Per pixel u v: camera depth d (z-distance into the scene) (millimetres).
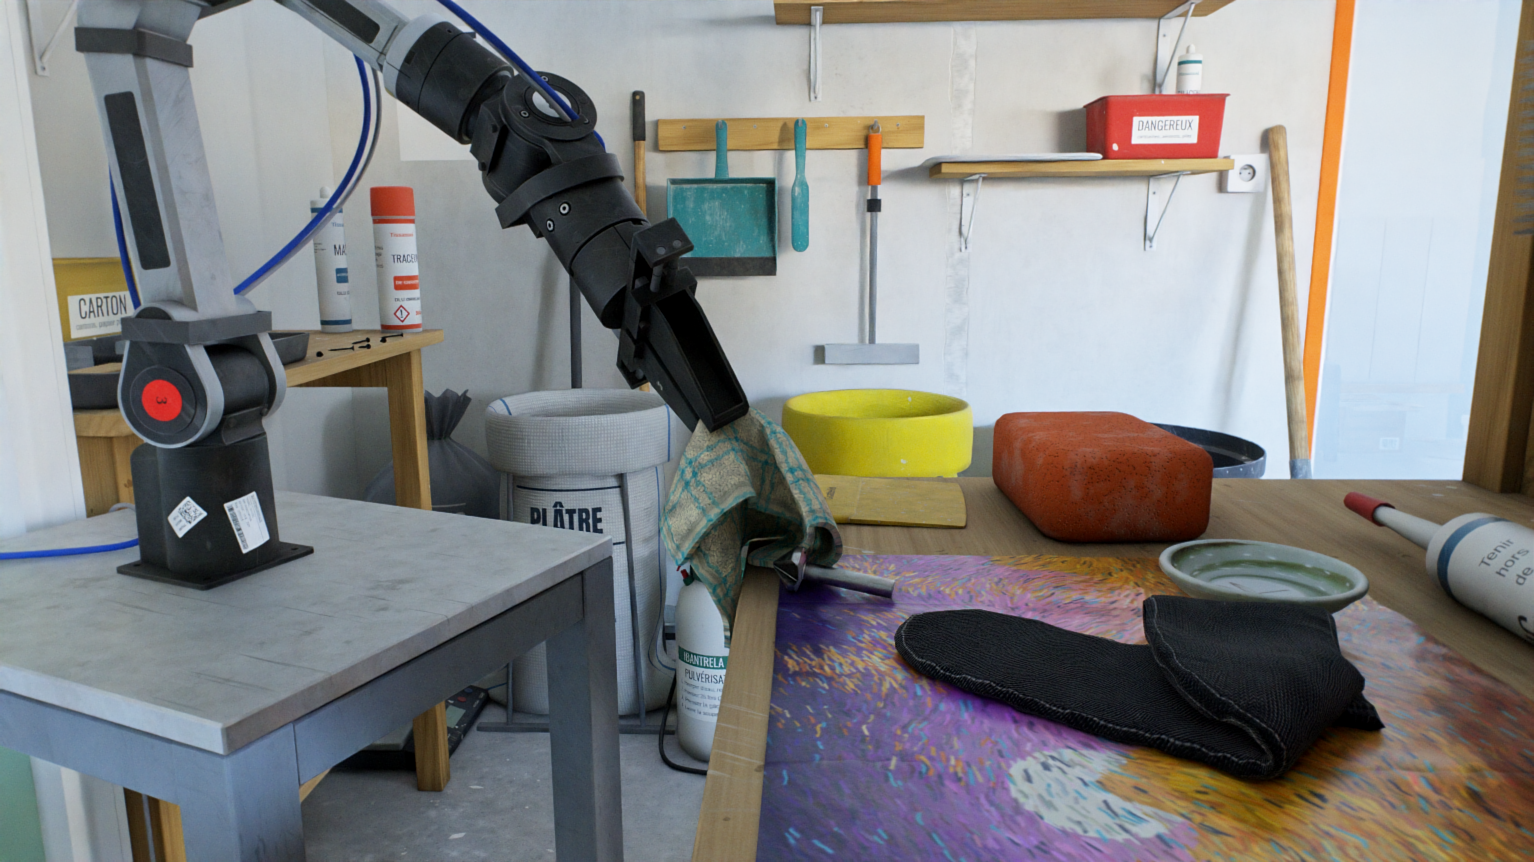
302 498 890
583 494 1937
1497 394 766
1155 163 2109
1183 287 2367
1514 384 750
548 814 1751
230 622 604
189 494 668
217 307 677
